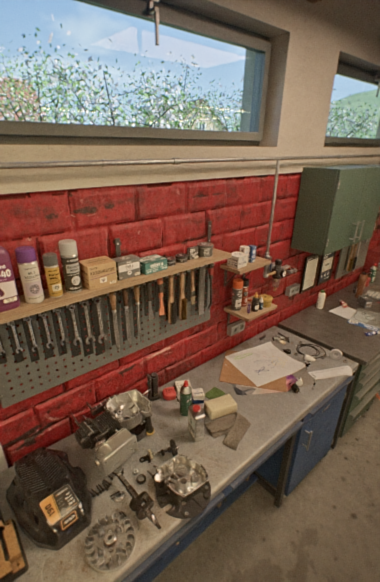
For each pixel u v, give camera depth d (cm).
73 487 127.3
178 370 206.6
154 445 157.7
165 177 152.0
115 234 145.2
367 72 259.5
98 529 121.4
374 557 194.8
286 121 195.0
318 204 219.9
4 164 103.3
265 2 156.6
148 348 182.3
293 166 214.2
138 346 173.3
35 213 120.8
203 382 200.0
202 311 192.2
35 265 115.0
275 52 182.3
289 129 199.2
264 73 182.8
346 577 185.7
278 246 234.5
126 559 112.6
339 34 200.7
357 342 242.1
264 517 215.4
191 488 136.1
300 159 206.8
